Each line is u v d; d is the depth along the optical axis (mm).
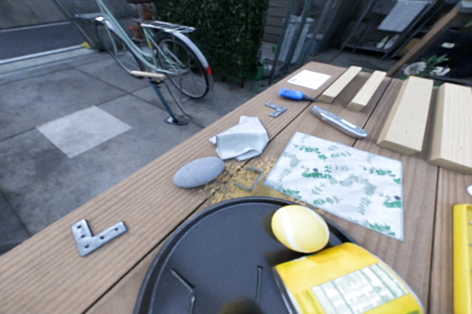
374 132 350
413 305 121
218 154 304
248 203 240
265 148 316
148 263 191
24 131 1348
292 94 417
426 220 227
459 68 1204
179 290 175
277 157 301
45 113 1518
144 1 981
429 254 199
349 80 461
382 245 206
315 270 145
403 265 192
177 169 282
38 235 211
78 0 2137
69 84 1901
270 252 199
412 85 451
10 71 2131
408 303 121
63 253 198
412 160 299
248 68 1610
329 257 157
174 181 244
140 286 166
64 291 174
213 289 175
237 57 1424
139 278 182
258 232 214
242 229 216
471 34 1045
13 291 174
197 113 1533
